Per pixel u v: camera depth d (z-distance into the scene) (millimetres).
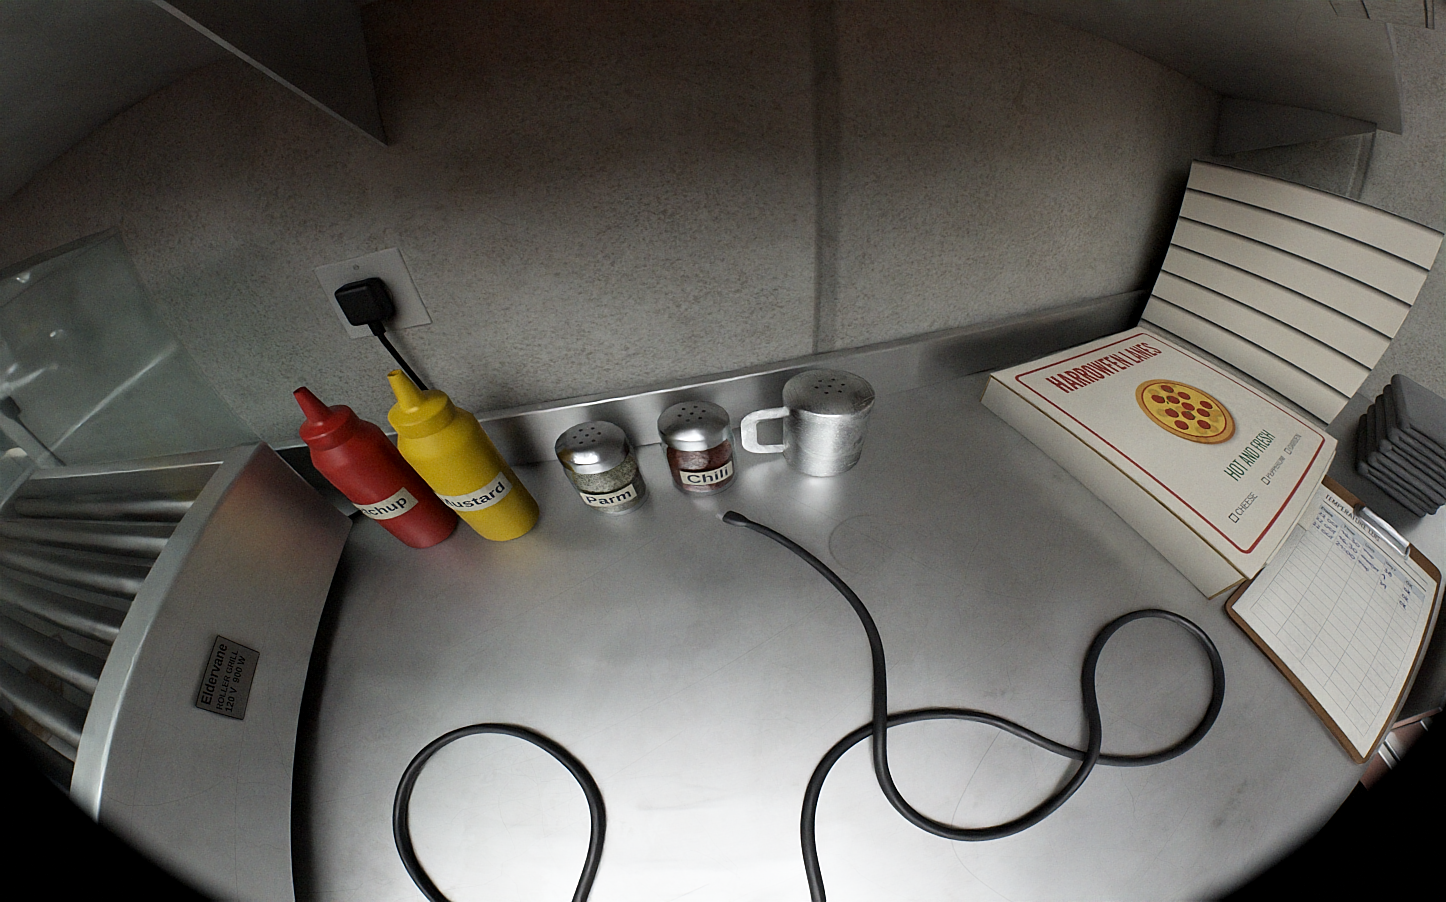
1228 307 351
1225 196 314
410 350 331
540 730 165
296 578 203
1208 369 357
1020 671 173
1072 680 155
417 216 271
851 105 295
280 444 323
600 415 385
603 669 211
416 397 242
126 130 135
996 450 366
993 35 270
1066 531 266
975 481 335
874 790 120
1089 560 236
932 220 377
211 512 159
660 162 295
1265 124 299
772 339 416
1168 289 437
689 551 303
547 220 300
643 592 270
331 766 104
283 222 238
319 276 270
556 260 321
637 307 362
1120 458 274
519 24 209
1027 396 369
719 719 177
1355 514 144
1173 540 209
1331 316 214
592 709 183
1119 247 470
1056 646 182
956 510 310
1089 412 333
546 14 209
